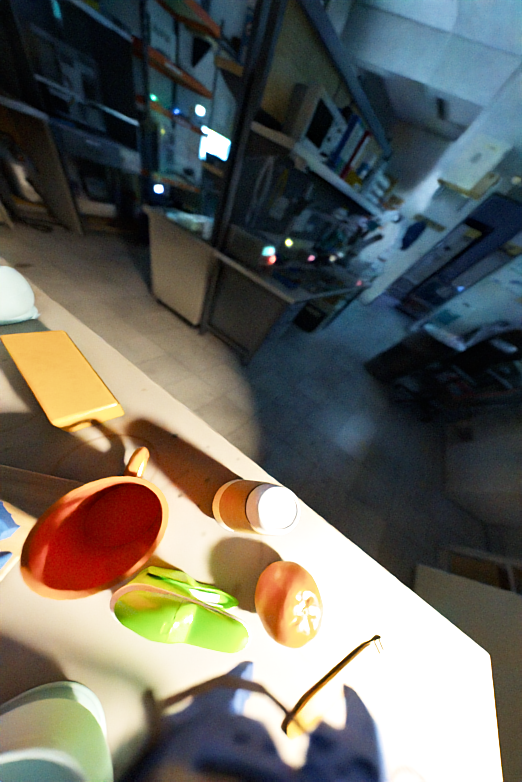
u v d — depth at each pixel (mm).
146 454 193
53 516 131
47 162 1726
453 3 1915
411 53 2348
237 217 1045
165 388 1284
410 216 3160
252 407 1427
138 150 1885
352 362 2391
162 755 53
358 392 2018
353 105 970
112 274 1886
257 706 156
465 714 193
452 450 1764
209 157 2500
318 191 1252
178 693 66
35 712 109
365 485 1327
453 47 2200
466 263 4850
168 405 295
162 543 197
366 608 219
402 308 5013
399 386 2281
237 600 186
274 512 158
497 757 182
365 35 2437
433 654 214
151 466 237
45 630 146
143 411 277
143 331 1544
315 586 183
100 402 221
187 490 234
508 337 1841
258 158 868
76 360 243
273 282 1118
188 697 64
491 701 205
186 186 2388
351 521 1137
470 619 775
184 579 173
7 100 1315
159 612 135
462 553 1105
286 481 1159
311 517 262
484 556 1031
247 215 1025
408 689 190
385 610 224
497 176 2434
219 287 1507
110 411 232
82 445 227
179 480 238
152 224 1295
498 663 658
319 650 187
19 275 273
